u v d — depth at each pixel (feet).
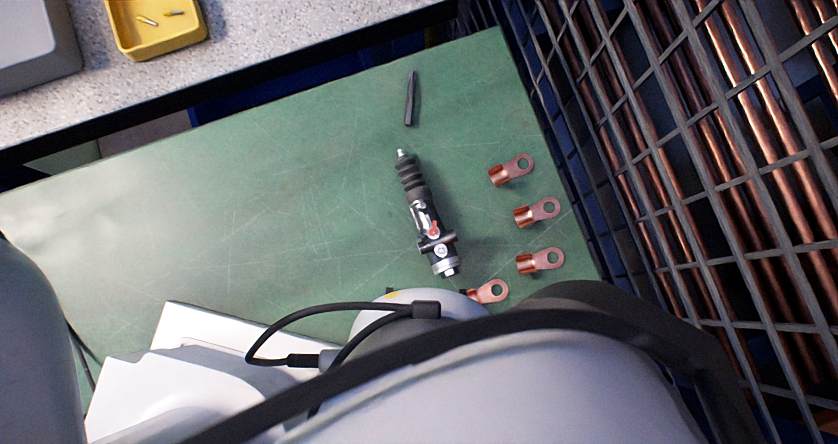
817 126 4.261
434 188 1.480
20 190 1.491
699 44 1.072
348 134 1.503
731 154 3.771
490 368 0.219
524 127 1.501
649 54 1.244
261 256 1.460
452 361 0.236
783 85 0.889
